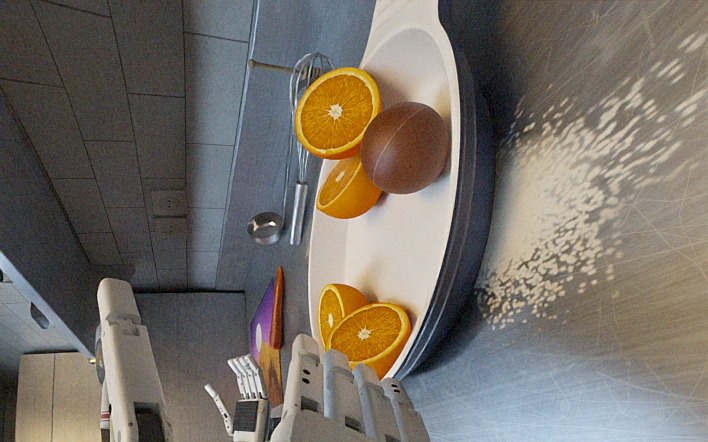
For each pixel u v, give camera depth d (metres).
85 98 0.515
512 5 0.180
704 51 0.119
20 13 0.413
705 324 0.116
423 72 0.230
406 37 0.207
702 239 0.116
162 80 0.504
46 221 0.662
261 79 0.494
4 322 1.302
